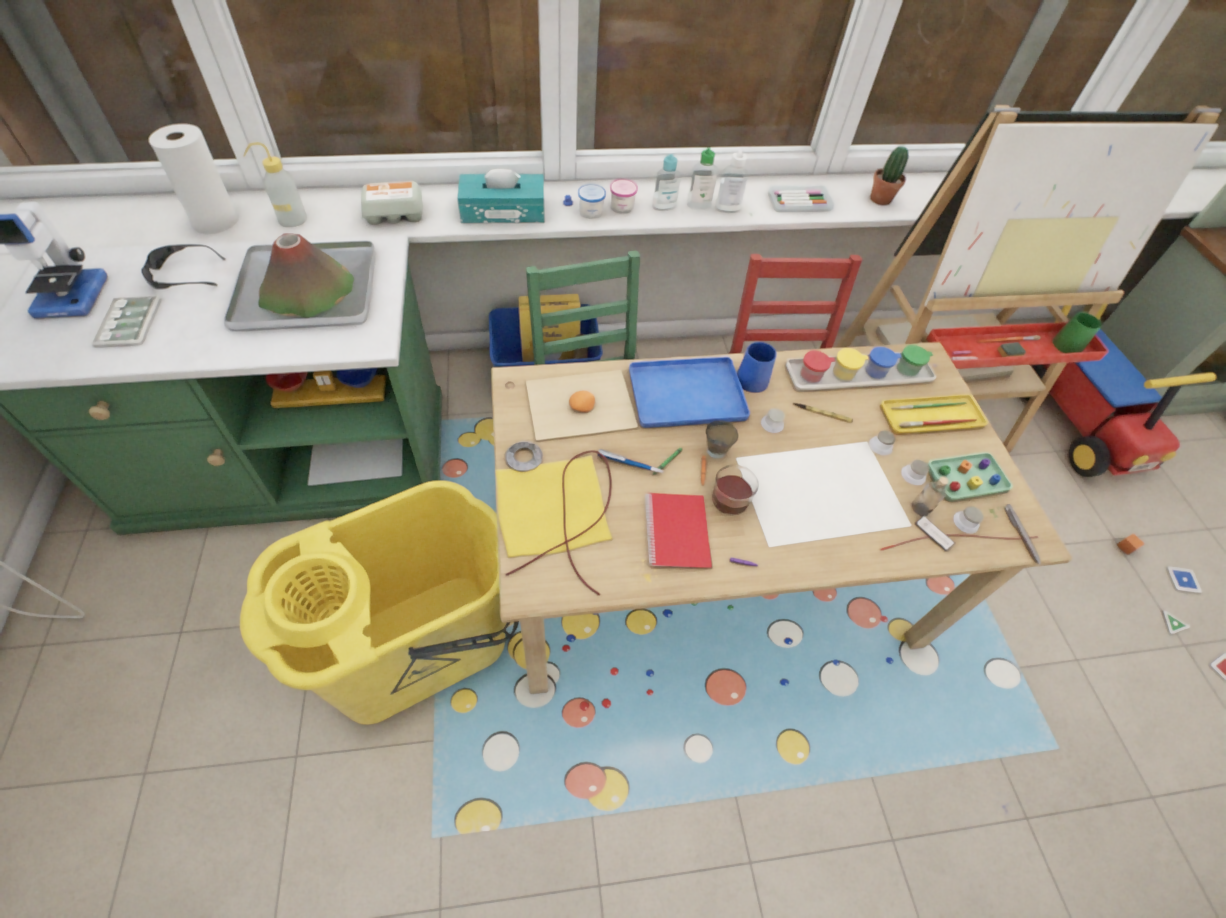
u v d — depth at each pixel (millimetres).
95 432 1480
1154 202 1536
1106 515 1990
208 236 1653
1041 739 1579
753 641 1696
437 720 1542
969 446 1403
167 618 1659
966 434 1423
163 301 1472
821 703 1608
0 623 1615
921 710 1609
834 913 1349
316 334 1431
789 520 1267
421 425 1751
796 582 1189
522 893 1346
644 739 1539
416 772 1474
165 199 1740
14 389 1349
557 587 1161
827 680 1644
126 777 1437
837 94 1782
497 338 2203
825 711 1597
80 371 1335
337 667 1184
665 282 2179
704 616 1732
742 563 1201
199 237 1649
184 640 1627
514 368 1477
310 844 1379
